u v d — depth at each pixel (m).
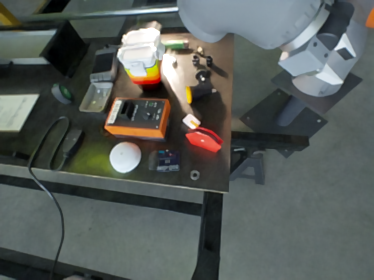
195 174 0.530
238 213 0.982
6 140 0.694
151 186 1.118
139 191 1.114
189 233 0.971
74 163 0.605
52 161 0.621
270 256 0.876
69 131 0.670
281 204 0.973
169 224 1.005
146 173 0.553
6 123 0.730
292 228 0.916
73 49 0.840
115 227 1.037
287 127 1.158
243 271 0.864
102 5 1.187
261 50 1.524
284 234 0.909
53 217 1.115
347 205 0.928
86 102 0.702
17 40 0.859
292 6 0.179
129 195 0.673
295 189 0.997
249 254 0.892
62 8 1.325
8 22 1.519
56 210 1.133
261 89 1.339
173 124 0.619
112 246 0.994
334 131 1.116
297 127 1.149
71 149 0.604
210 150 0.557
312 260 0.847
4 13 1.474
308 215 0.932
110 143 0.621
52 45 0.734
